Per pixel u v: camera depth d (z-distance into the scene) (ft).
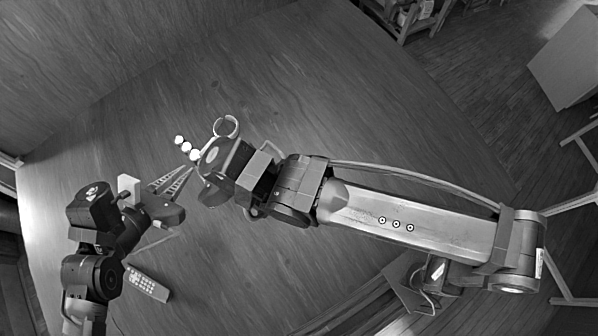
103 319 0.814
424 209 0.869
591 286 3.852
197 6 2.566
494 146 5.702
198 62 2.876
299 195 0.975
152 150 2.478
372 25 3.169
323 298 2.053
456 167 2.488
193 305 1.990
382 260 2.169
